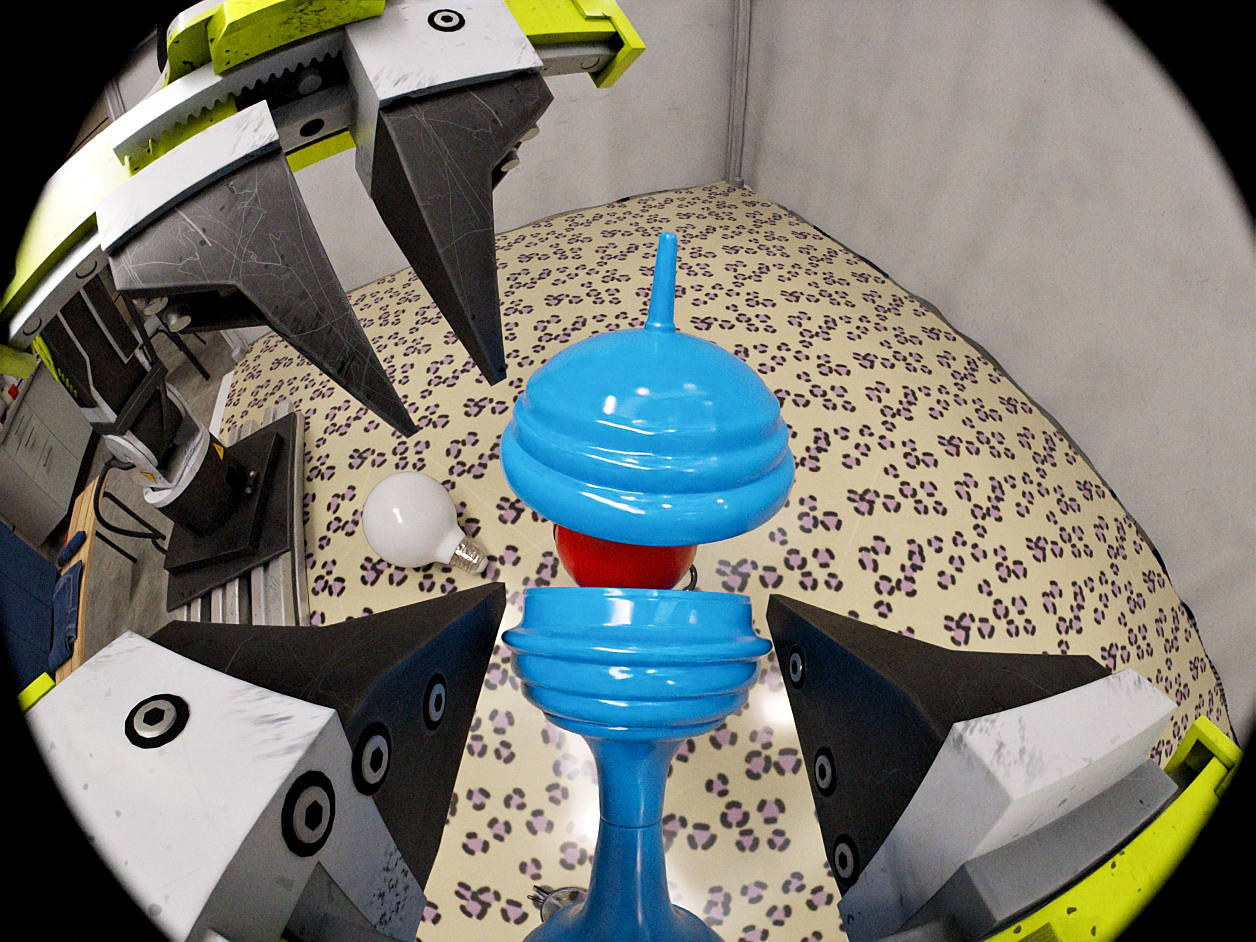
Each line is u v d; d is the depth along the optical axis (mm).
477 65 64
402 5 53
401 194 72
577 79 545
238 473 336
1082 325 346
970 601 321
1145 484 320
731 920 206
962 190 415
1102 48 137
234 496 325
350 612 337
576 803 258
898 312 542
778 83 566
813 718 66
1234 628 188
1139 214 219
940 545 352
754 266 602
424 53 58
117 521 1403
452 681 62
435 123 64
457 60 62
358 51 51
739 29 528
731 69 611
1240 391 167
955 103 349
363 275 633
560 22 82
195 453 281
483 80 67
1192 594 260
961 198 423
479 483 408
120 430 193
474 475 413
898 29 339
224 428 477
